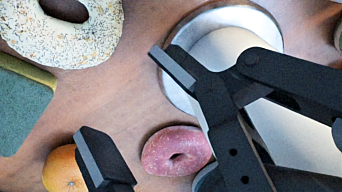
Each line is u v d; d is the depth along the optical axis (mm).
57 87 289
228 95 101
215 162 403
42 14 228
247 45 237
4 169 335
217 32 269
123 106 320
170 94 309
